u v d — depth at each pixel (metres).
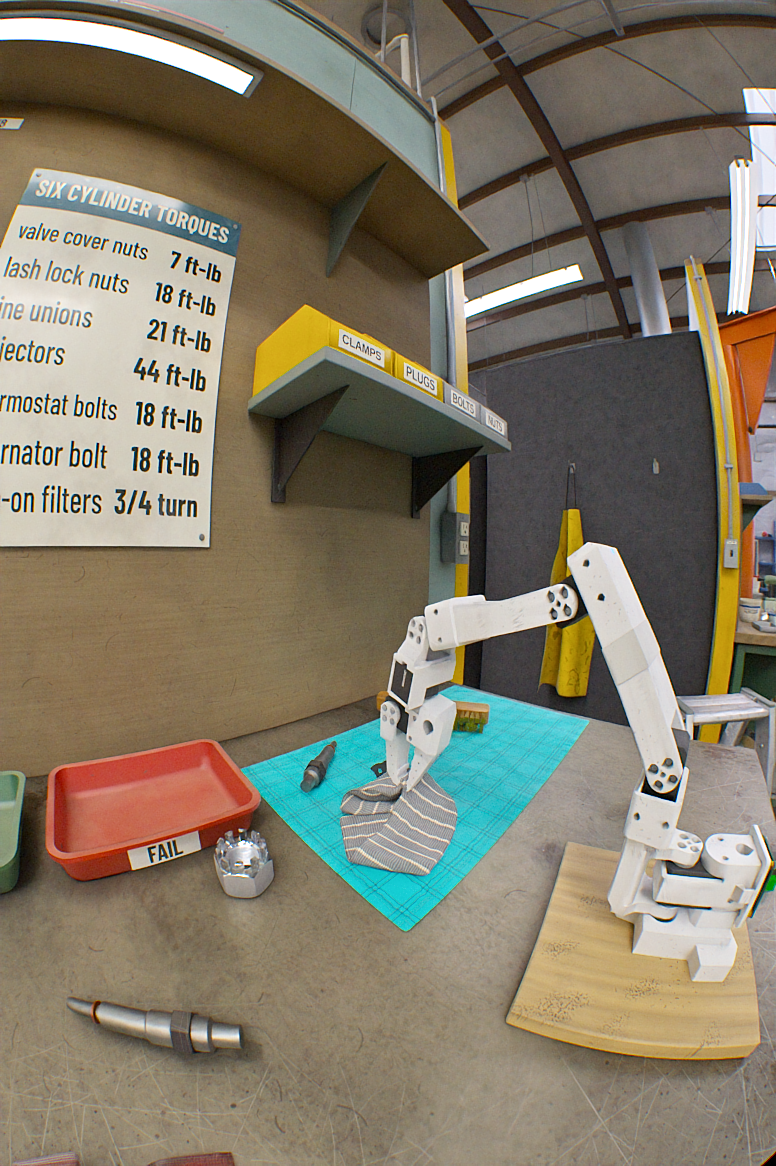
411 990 0.171
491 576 2.349
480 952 0.196
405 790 0.357
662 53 0.968
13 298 0.245
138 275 0.361
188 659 0.462
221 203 0.427
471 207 3.917
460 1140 0.069
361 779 0.434
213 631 0.488
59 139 0.215
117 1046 0.088
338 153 0.447
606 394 1.744
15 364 0.267
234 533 0.506
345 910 0.241
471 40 1.708
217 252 0.436
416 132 0.785
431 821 0.340
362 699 0.700
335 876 0.277
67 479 0.336
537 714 0.614
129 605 0.403
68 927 0.152
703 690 1.378
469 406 0.570
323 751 0.458
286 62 0.456
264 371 0.478
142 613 0.416
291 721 0.585
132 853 0.230
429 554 0.825
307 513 0.594
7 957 0.096
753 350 1.836
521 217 3.857
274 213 0.496
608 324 5.302
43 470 0.313
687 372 1.383
